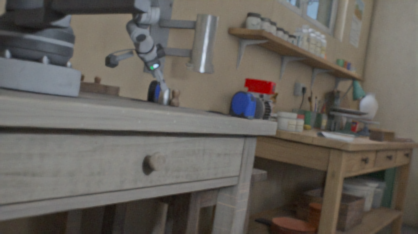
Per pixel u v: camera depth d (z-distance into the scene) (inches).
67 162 27.32
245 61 100.60
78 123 25.62
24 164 24.85
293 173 133.46
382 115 176.57
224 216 46.60
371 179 148.69
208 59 68.99
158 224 81.97
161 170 35.11
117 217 66.18
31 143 25.04
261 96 90.71
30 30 29.80
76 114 25.41
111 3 22.60
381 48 178.21
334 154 81.44
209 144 40.40
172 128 32.98
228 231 46.26
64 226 58.55
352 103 174.84
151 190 34.53
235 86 98.40
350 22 159.35
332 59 148.73
